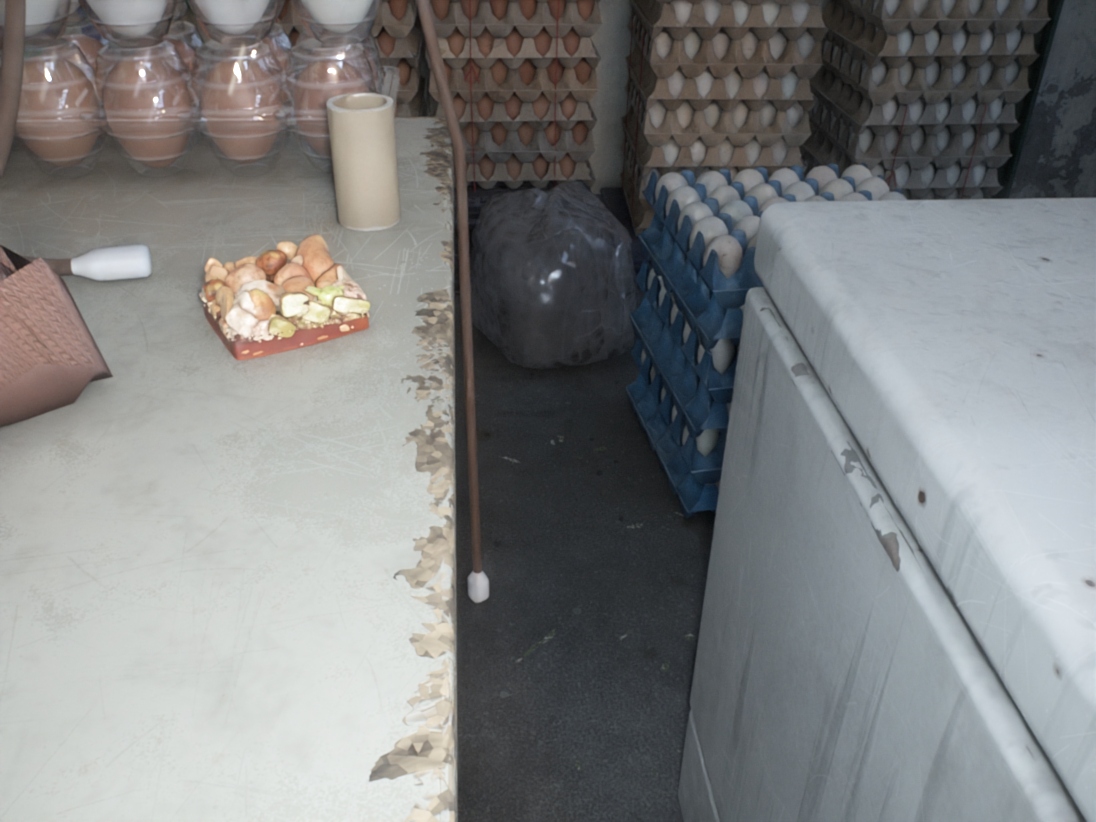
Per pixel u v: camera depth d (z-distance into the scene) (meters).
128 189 0.509
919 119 1.825
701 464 1.240
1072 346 0.442
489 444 1.410
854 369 0.451
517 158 1.813
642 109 1.835
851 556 0.462
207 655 0.244
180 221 0.474
